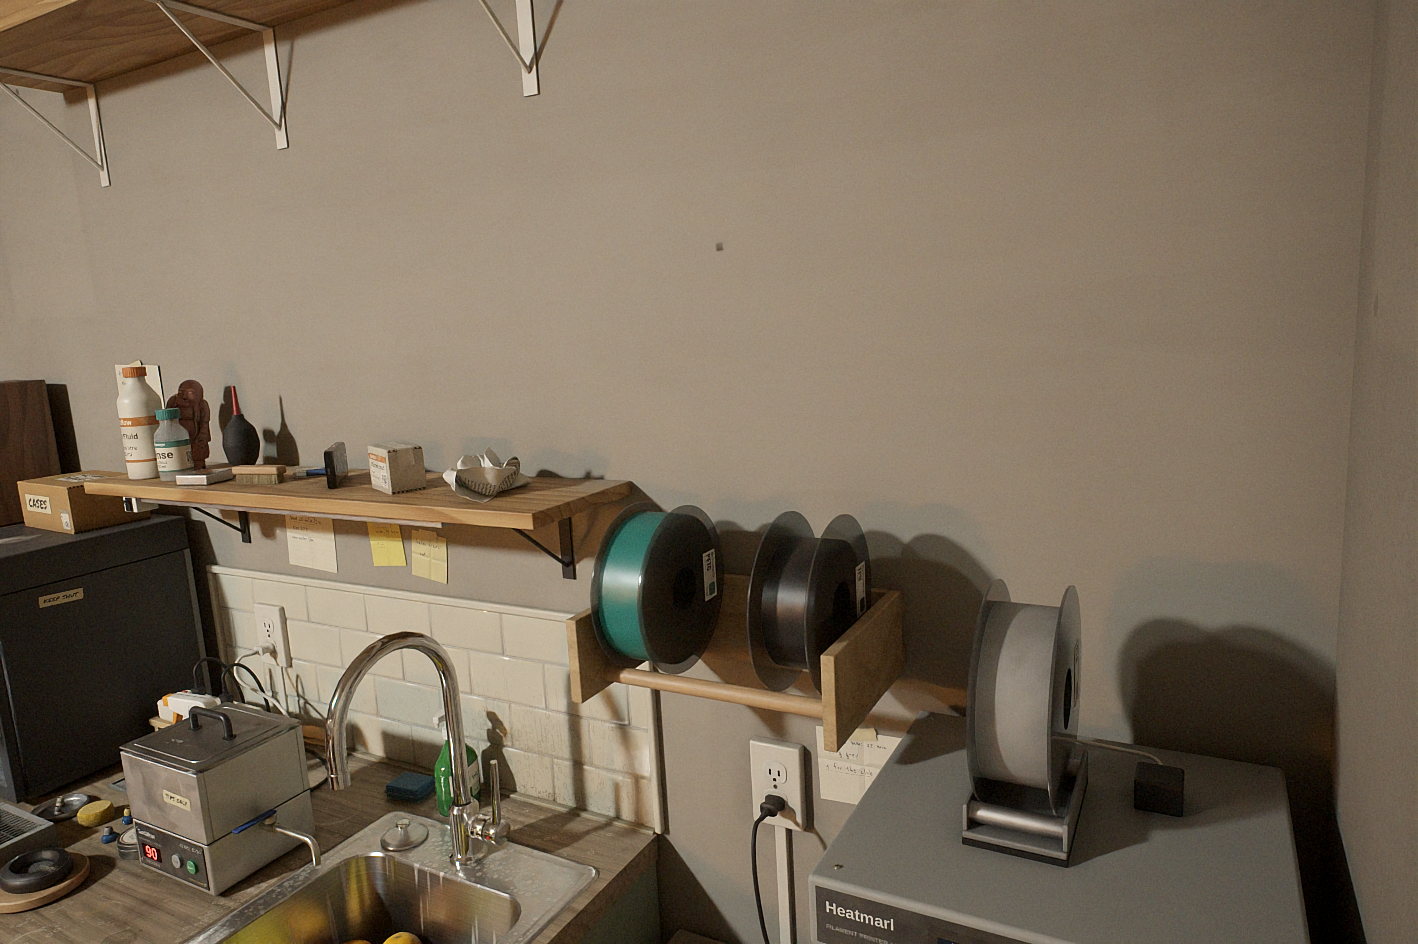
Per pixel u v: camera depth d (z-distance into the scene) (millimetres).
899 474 1058
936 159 978
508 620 1392
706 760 1263
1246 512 894
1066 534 980
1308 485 865
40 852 1289
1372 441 726
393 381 1430
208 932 1145
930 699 1088
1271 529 886
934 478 1039
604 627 1033
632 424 1226
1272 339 859
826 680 883
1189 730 954
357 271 1427
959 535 1036
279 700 1713
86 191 1739
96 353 1818
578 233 1215
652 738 1285
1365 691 720
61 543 1527
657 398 1200
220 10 1339
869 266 1033
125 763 1266
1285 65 819
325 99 1396
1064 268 935
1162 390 911
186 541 1712
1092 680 993
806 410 1101
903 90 982
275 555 1651
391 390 1436
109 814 1436
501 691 1425
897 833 812
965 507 1028
